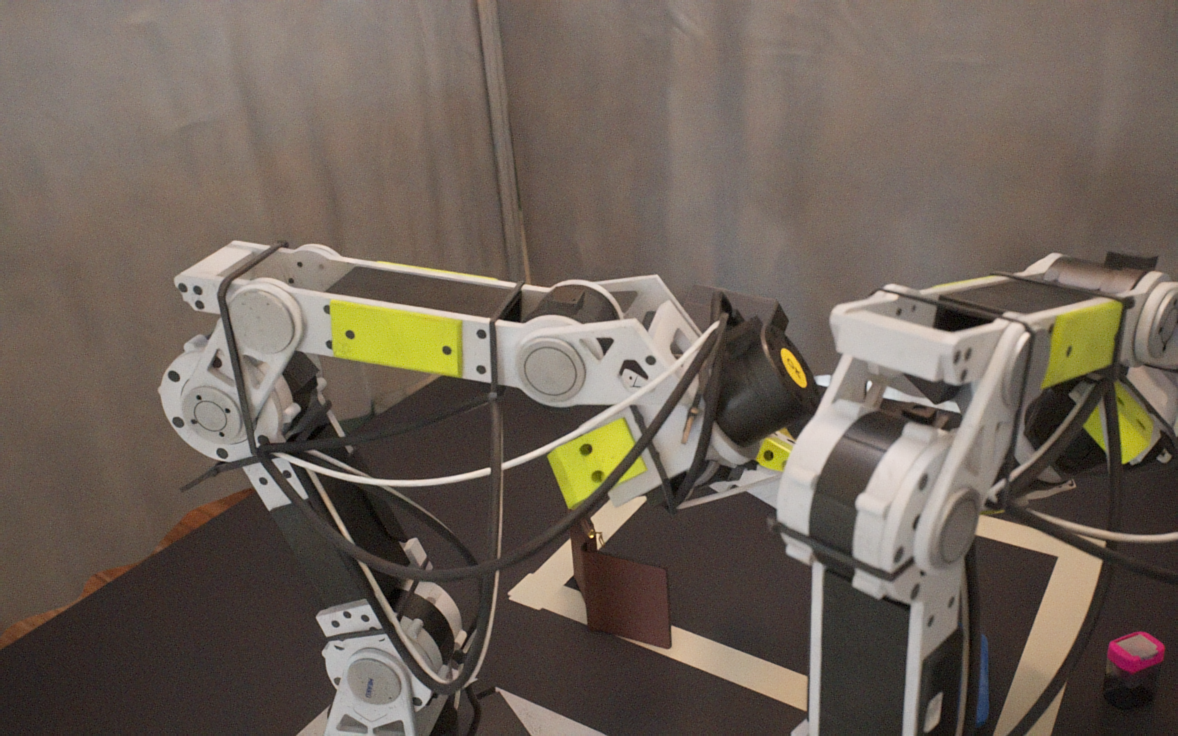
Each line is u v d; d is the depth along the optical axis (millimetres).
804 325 1455
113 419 1143
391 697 752
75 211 1082
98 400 1118
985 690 889
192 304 655
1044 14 1159
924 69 1256
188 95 1167
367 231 1428
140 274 1154
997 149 1237
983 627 998
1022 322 486
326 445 661
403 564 774
